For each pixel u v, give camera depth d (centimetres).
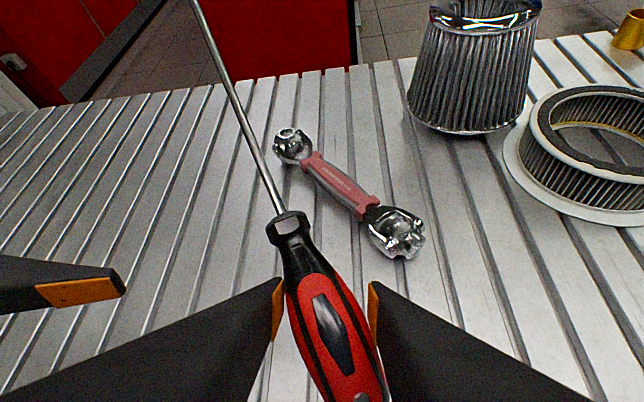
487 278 31.0
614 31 53.0
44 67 204.3
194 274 36.5
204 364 6.5
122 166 51.3
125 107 64.1
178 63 254.2
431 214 37.9
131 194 46.8
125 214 44.4
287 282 13.2
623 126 39.0
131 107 62.7
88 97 240.1
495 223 34.5
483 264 31.9
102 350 33.3
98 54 249.2
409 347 7.7
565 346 26.5
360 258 34.6
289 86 58.3
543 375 6.5
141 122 58.7
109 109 63.6
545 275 30.9
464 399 5.5
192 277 36.3
